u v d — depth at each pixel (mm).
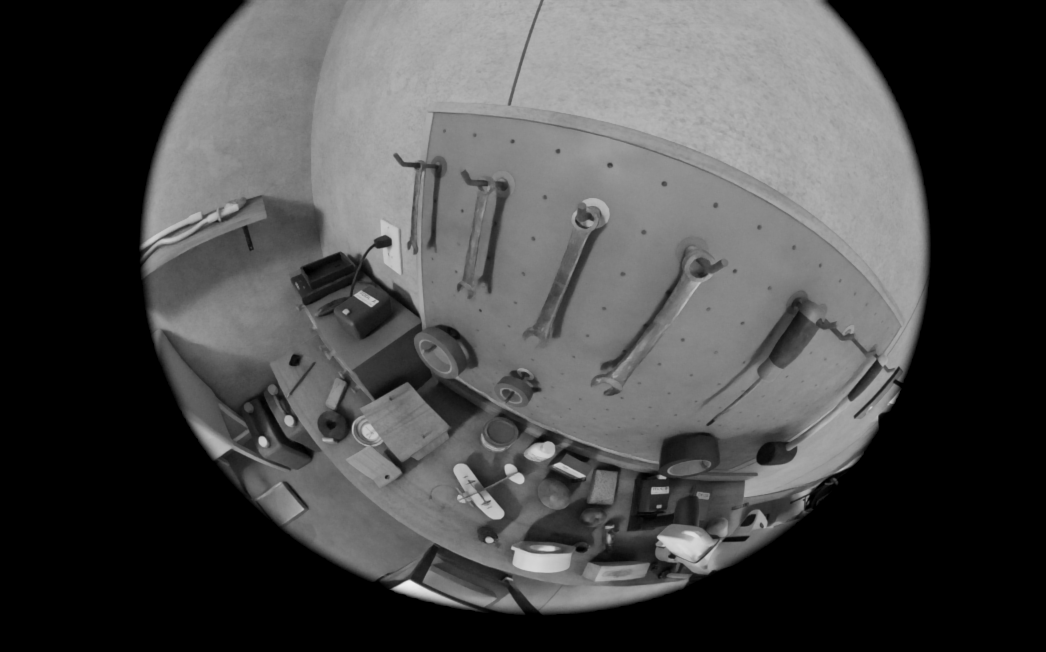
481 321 347
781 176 136
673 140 178
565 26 167
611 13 141
